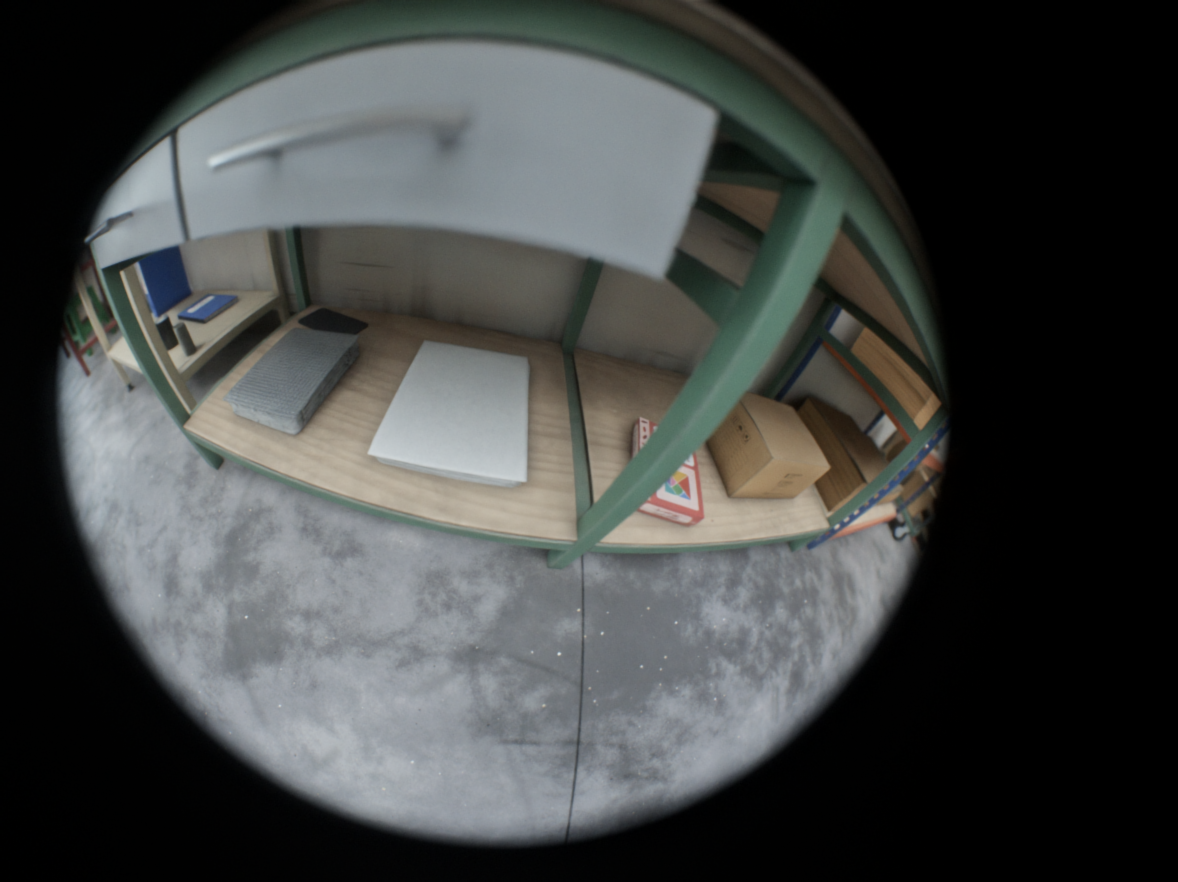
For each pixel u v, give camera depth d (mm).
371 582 483
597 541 441
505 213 140
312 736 203
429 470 496
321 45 62
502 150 116
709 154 196
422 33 68
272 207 133
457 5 55
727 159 169
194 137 76
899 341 295
